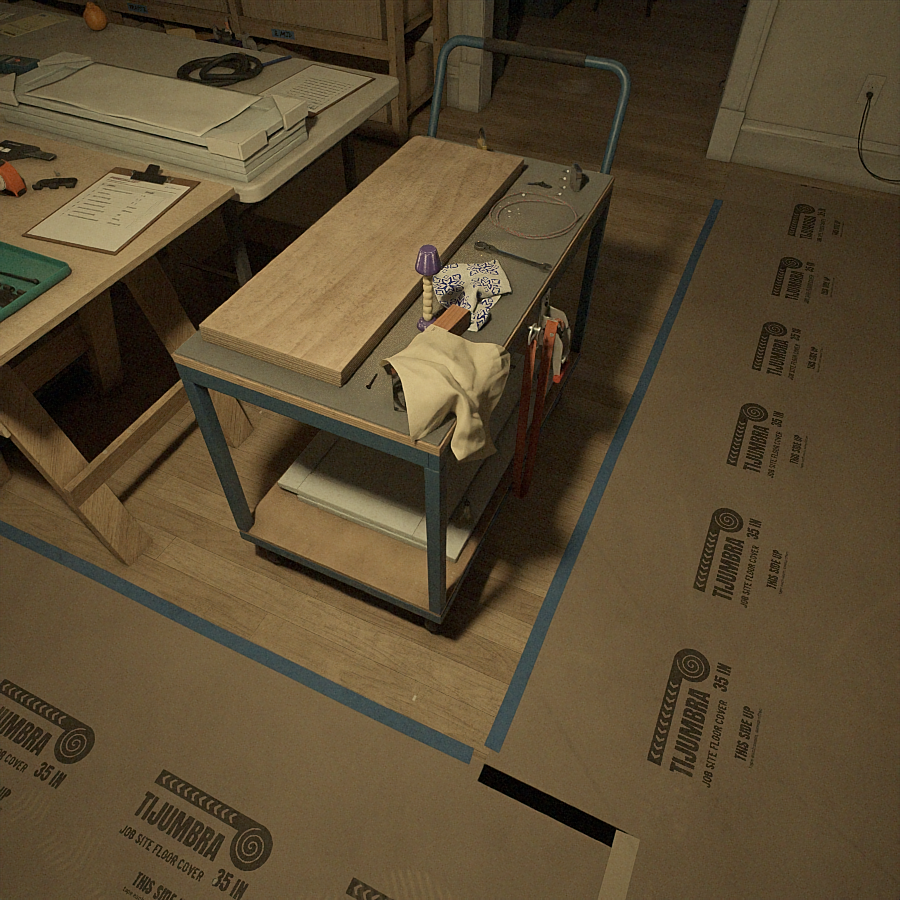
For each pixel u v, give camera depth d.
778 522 1.917
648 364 2.356
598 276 2.703
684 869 1.358
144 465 2.049
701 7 4.918
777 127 3.168
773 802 1.439
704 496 1.977
